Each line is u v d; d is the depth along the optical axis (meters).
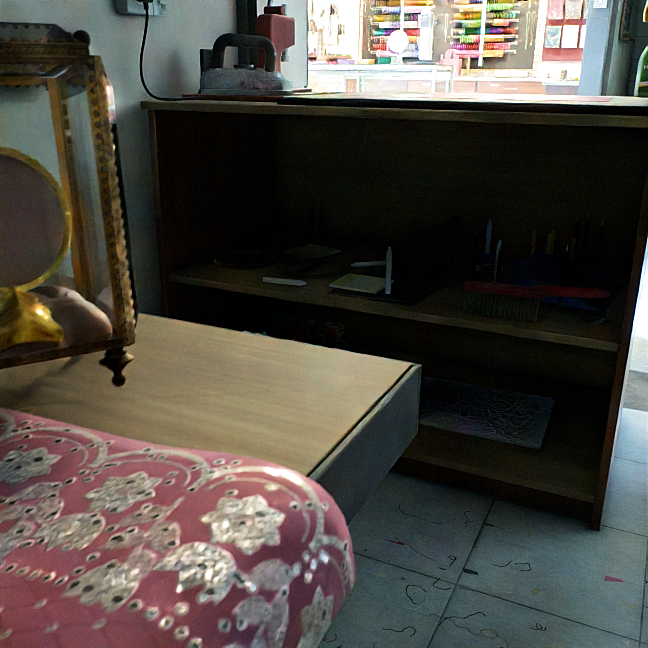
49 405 0.234
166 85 1.677
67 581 0.146
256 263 1.814
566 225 1.800
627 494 1.547
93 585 0.144
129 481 0.185
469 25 6.995
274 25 1.783
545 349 1.922
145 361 0.270
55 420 0.224
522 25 6.853
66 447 0.203
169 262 1.714
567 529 1.426
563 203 1.787
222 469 0.186
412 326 2.075
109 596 0.141
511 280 1.547
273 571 0.157
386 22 7.291
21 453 0.199
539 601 1.231
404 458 1.605
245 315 2.078
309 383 0.252
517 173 1.814
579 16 6.581
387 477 1.604
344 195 2.043
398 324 2.093
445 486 1.571
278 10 1.821
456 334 2.022
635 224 1.729
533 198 1.816
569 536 1.405
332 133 2.001
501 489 1.521
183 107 1.520
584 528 1.430
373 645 1.132
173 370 0.262
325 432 0.218
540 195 1.806
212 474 0.184
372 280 1.651
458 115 1.274
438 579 1.281
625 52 6.101
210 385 0.250
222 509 0.168
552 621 1.186
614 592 1.254
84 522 0.167
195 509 0.168
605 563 1.328
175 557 0.152
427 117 1.299
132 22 1.544
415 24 7.158
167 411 0.231
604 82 4.779
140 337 0.294
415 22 7.157
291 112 1.414
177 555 0.152
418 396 0.275
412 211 1.968
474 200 1.883
